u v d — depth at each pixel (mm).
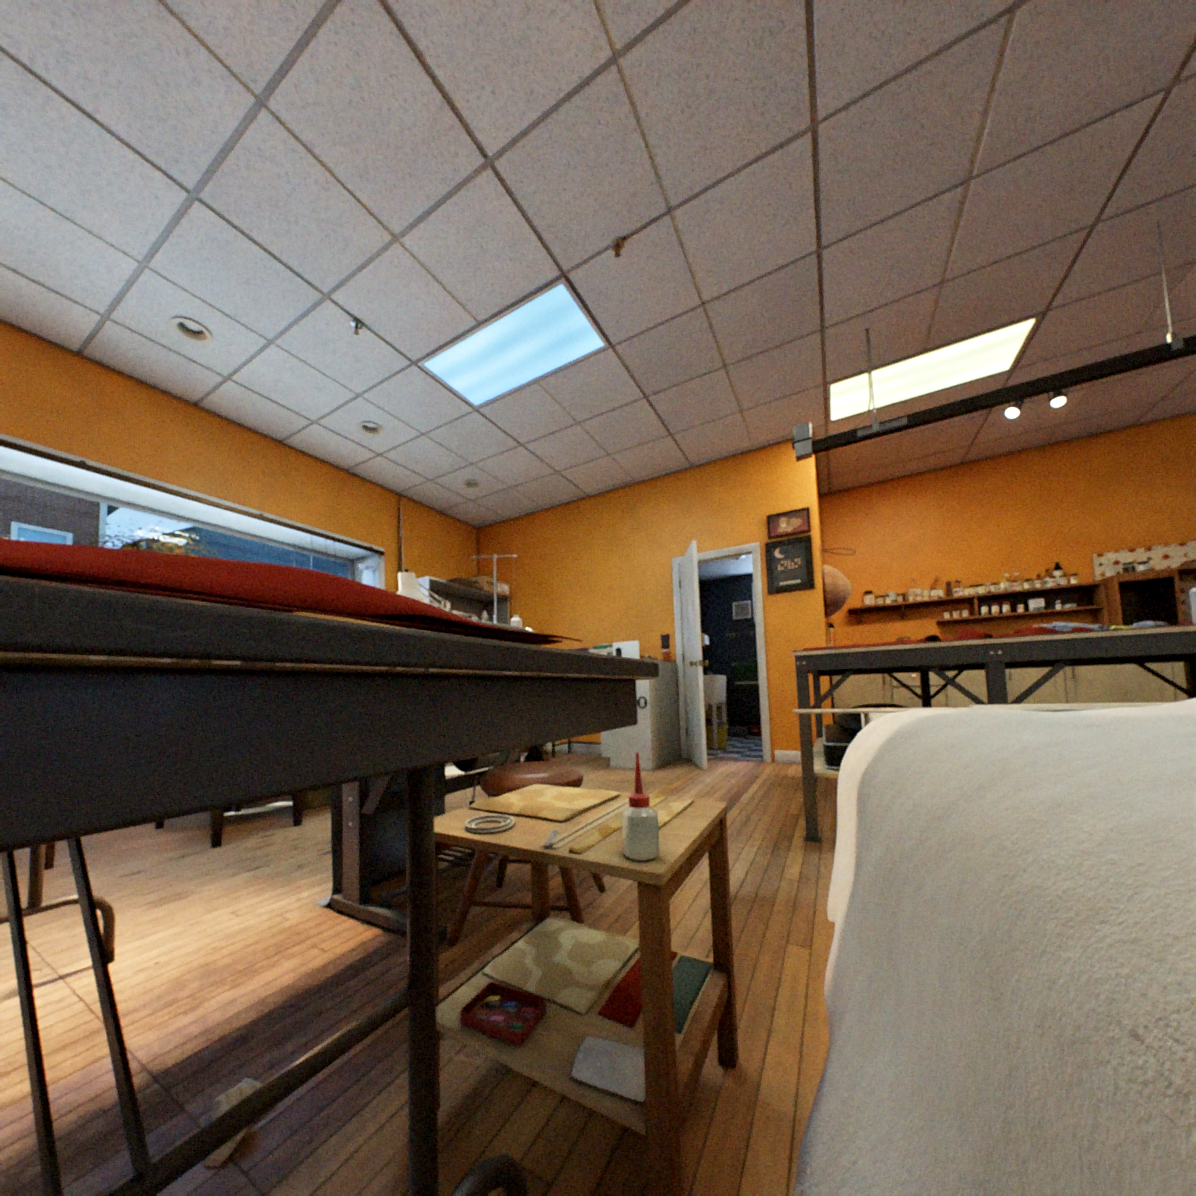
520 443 4102
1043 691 3919
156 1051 909
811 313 2759
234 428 3648
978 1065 104
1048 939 94
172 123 1763
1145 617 4007
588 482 4891
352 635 164
